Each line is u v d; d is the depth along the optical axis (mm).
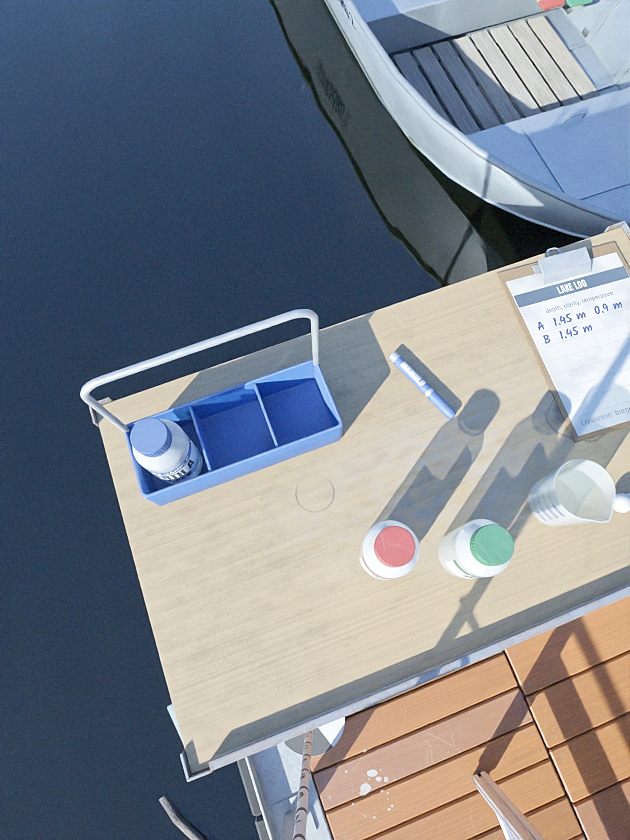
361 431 833
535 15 3165
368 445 826
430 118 2371
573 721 1497
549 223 2393
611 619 1579
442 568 768
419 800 1445
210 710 715
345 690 720
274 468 817
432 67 2964
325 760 1479
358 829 1426
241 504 801
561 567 765
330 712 693
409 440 828
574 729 1491
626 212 2361
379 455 821
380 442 827
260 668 731
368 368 866
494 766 1467
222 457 819
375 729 1501
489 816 1429
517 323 887
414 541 628
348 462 818
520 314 888
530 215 2428
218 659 735
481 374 860
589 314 885
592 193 2384
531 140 2477
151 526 793
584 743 1479
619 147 2463
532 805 1435
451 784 1455
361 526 788
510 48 3006
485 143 2482
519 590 757
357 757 1482
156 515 798
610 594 732
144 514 799
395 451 823
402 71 2956
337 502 800
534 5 3042
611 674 1533
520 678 1534
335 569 770
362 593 759
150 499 745
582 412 832
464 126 2834
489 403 844
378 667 729
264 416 838
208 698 720
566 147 2464
